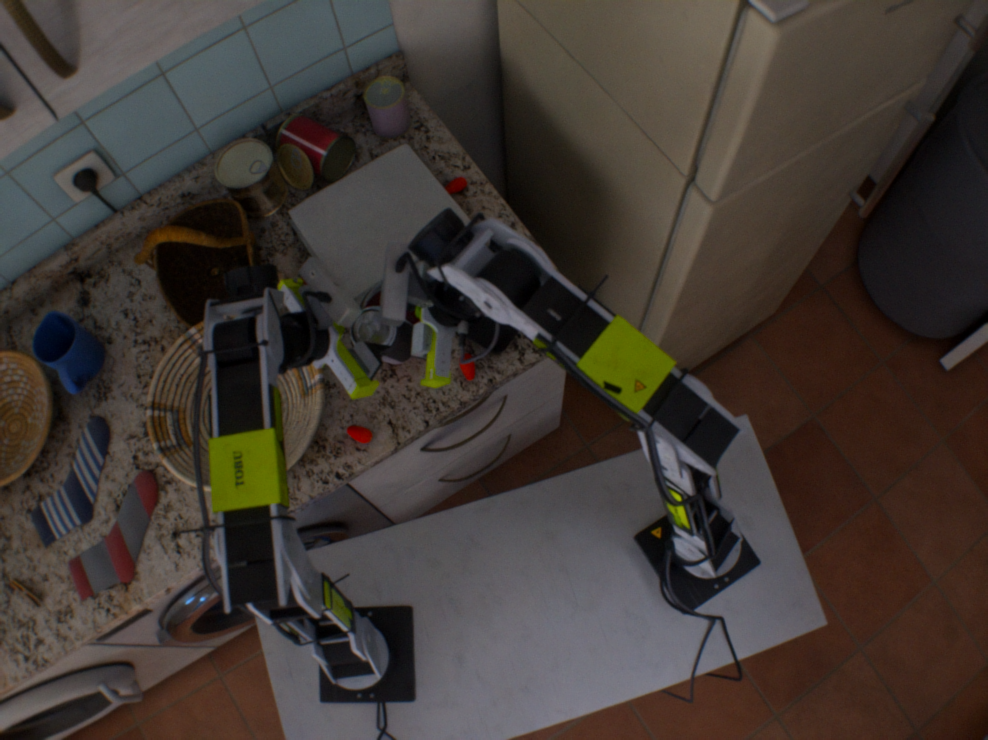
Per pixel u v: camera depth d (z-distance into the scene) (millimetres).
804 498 1995
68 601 1089
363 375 883
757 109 882
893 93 1126
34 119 653
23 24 531
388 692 1034
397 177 1279
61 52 613
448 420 1297
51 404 1129
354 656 925
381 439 1163
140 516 1127
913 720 1765
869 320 2168
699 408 710
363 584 1104
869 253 2108
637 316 1610
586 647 1059
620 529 1117
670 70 969
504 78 1507
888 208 1980
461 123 1654
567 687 1041
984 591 1869
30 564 1111
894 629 1855
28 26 535
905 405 2071
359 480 1399
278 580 660
